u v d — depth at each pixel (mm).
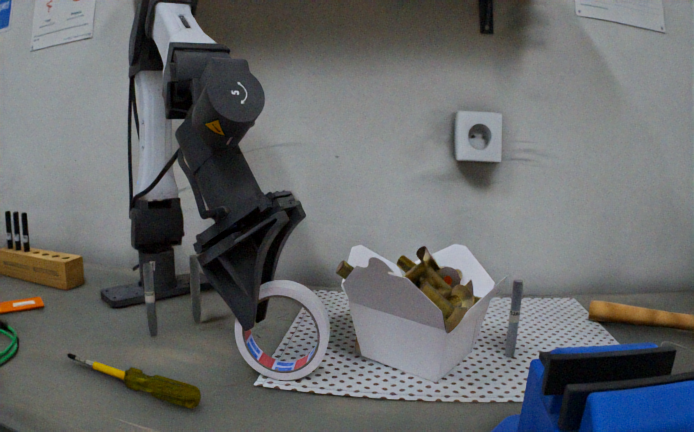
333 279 847
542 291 792
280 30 805
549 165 764
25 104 912
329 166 823
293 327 634
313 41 799
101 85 873
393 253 825
